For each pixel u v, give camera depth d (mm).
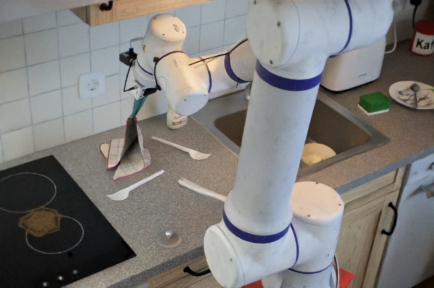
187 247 1899
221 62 1811
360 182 2234
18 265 1790
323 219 1680
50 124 2177
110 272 1802
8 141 2117
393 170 2320
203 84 1797
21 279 1752
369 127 2455
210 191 2054
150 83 1917
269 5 1243
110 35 2142
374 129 2445
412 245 2765
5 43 1949
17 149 2151
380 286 2780
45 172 2109
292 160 1461
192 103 1784
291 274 1784
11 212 1952
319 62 1314
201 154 2245
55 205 1990
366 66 2637
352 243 2508
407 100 2621
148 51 1835
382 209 2497
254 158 1459
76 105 2199
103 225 1937
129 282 1805
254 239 1575
